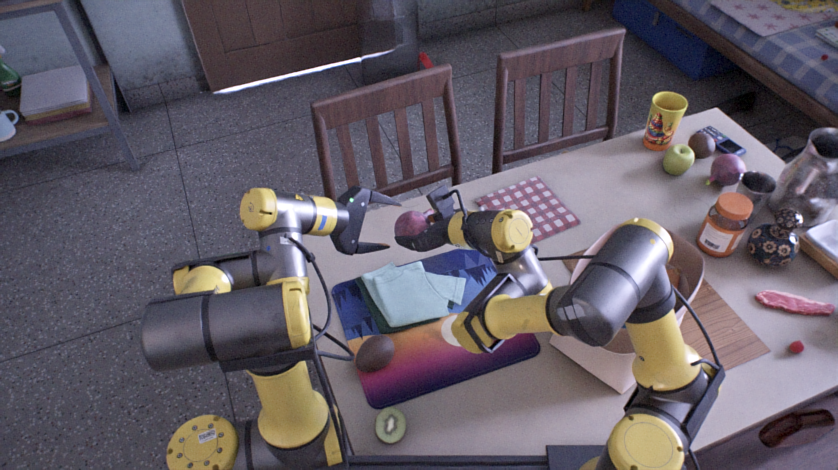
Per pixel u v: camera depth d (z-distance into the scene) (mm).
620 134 2764
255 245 2352
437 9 3243
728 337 1159
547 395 1087
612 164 1499
